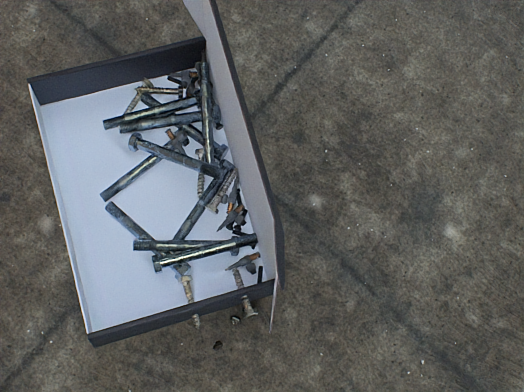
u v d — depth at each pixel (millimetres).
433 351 1143
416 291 1163
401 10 1273
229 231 1168
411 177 1206
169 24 1245
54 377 1106
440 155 1217
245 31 1249
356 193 1195
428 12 1274
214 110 1180
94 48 1228
